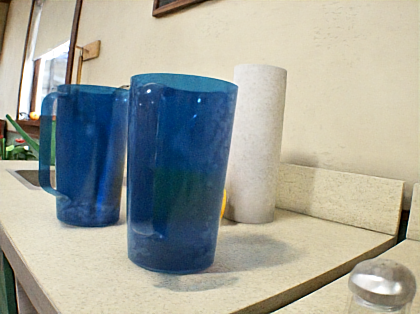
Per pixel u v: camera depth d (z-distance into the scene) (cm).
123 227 52.2
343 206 66.2
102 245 42.9
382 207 60.2
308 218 69.7
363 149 67.8
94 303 27.7
